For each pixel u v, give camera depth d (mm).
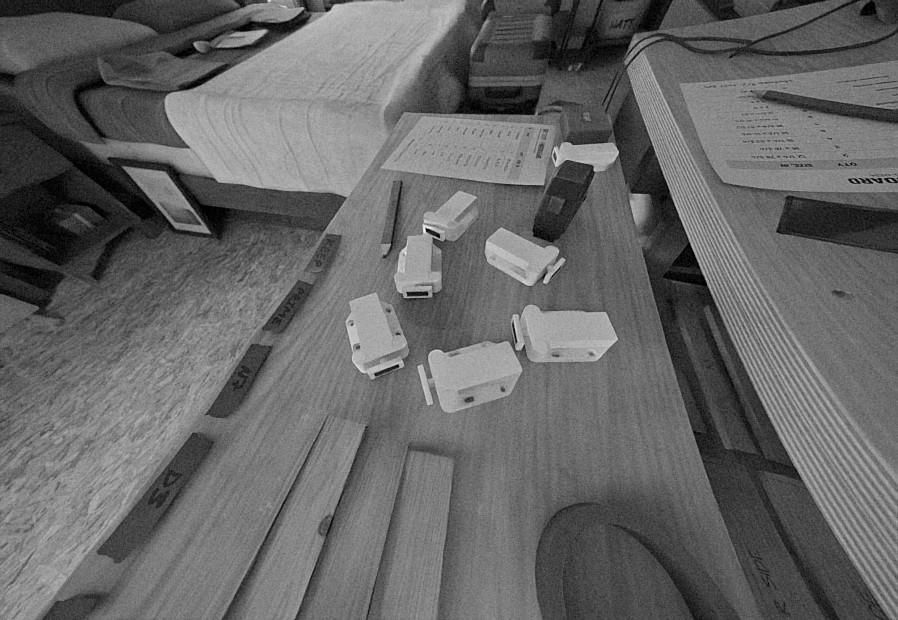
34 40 1286
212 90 1145
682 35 542
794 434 188
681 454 210
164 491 219
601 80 2614
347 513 201
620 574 177
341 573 183
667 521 190
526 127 527
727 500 562
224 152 1139
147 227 1665
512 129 527
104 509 922
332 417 236
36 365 1248
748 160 310
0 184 1227
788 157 306
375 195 435
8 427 1103
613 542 185
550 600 156
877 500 157
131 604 189
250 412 251
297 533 195
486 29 1330
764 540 532
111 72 1193
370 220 400
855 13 463
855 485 163
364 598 176
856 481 163
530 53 1179
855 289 213
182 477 223
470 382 230
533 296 302
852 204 261
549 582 160
